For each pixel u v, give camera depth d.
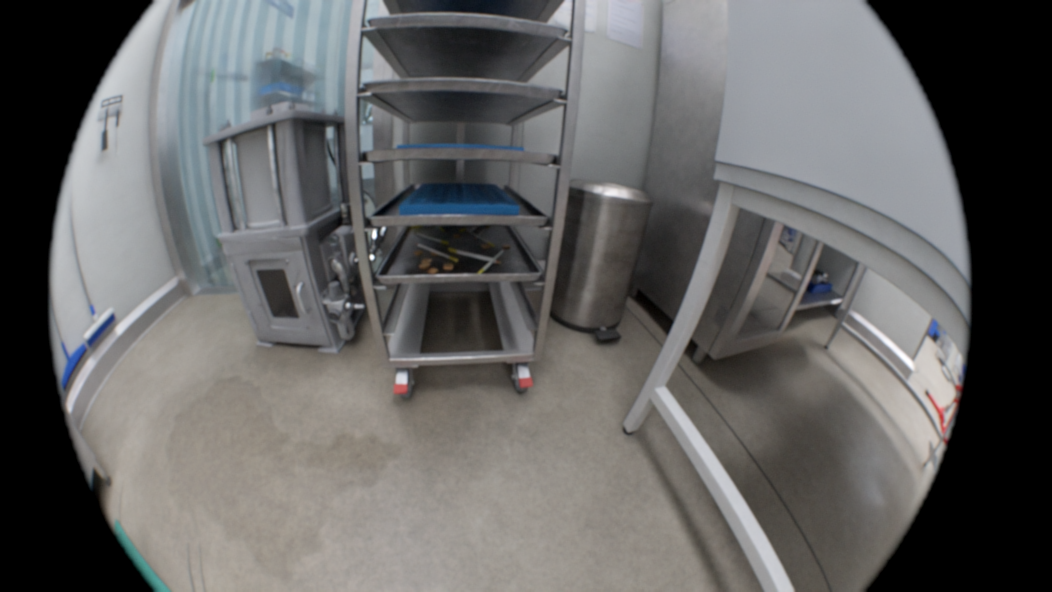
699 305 0.477
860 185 0.135
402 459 0.598
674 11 0.704
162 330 0.754
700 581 0.305
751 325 1.012
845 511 0.257
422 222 0.549
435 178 1.148
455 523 0.472
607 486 0.564
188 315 0.915
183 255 0.985
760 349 1.065
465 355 0.751
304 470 0.502
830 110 0.143
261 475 0.445
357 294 1.159
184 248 0.989
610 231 0.925
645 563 0.378
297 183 0.623
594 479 0.583
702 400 0.805
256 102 1.520
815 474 0.434
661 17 0.838
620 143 1.190
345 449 0.588
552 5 0.419
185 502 0.260
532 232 1.362
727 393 0.825
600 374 0.930
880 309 0.970
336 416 0.673
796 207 0.247
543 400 0.818
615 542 0.433
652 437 0.689
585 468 0.612
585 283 1.046
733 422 0.703
